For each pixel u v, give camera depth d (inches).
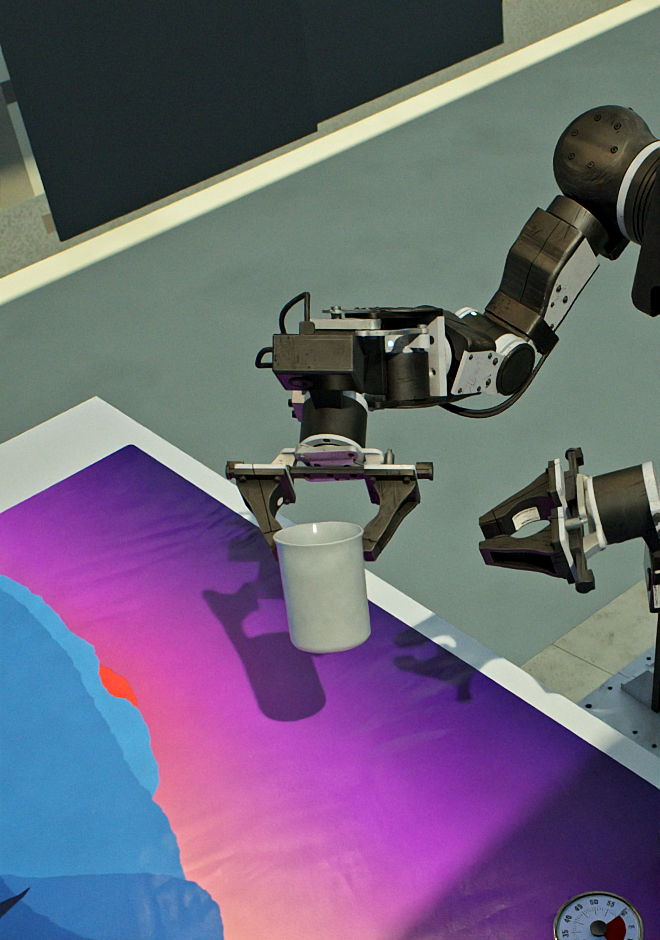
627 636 74.90
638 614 76.13
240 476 43.82
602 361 126.42
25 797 50.24
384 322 49.56
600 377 124.63
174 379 122.90
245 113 143.48
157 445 65.00
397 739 52.55
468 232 142.23
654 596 43.04
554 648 74.14
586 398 122.32
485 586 104.92
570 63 171.71
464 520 110.29
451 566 106.42
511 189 148.82
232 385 122.47
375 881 47.97
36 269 135.20
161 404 120.24
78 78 127.23
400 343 48.17
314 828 49.52
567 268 52.16
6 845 48.74
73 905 47.05
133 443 65.07
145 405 120.09
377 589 58.42
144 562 59.24
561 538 40.15
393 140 156.18
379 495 43.93
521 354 52.34
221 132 142.32
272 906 47.17
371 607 57.60
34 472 63.38
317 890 47.67
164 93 134.94
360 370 43.24
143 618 56.84
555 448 117.15
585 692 71.93
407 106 162.30
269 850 48.81
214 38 136.25
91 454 64.41
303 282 134.74
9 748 51.84
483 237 141.59
